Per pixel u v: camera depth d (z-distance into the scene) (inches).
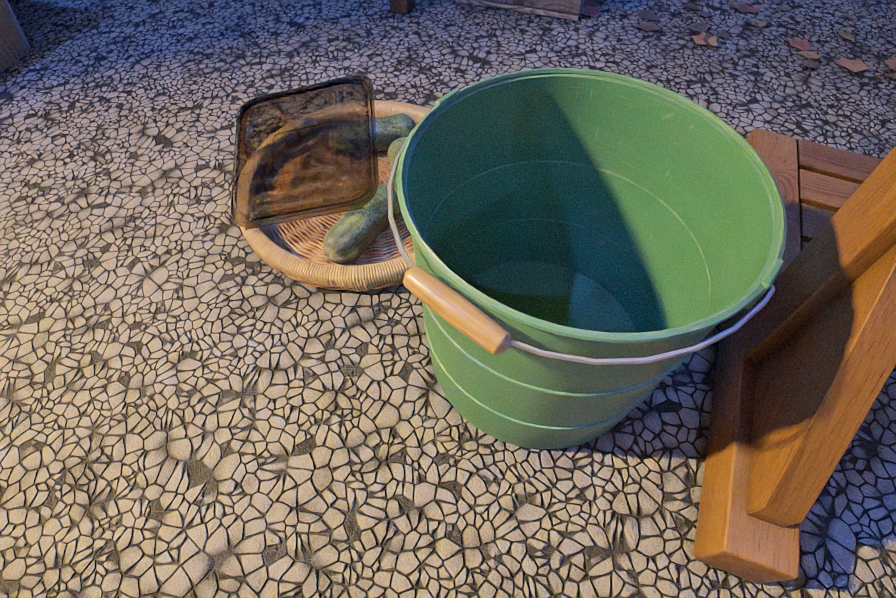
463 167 20.40
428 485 20.76
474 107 18.50
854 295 15.01
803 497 15.75
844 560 18.59
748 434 18.91
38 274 27.76
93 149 34.29
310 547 19.40
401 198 14.60
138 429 22.30
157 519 20.03
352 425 22.34
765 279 12.59
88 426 22.42
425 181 18.24
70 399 23.22
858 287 14.93
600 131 20.13
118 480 20.96
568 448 21.57
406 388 23.38
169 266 27.90
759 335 19.67
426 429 22.21
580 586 18.42
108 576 18.77
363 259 27.38
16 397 23.30
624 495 20.35
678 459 21.15
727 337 23.24
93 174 32.71
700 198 18.37
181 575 18.81
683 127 17.85
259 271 27.56
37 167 33.34
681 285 20.27
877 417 21.92
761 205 15.09
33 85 39.55
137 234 29.39
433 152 18.05
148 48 42.33
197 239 29.04
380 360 24.25
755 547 16.58
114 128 35.65
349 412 22.73
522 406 17.40
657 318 22.43
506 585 18.51
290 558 19.17
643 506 20.07
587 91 18.96
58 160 33.70
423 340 24.85
